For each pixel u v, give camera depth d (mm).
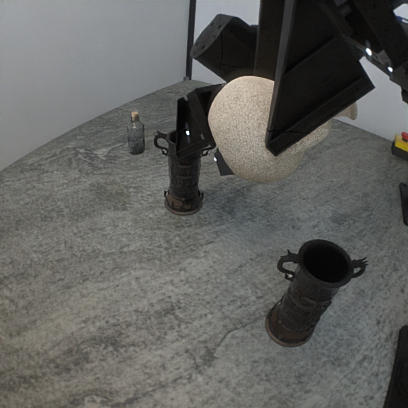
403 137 778
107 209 523
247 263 446
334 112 142
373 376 286
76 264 417
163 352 323
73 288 382
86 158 658
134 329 345
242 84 176
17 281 374
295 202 574
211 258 451
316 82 133
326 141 820
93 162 645
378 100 859
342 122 973
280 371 307
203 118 359
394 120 860
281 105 144
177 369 306
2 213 487
